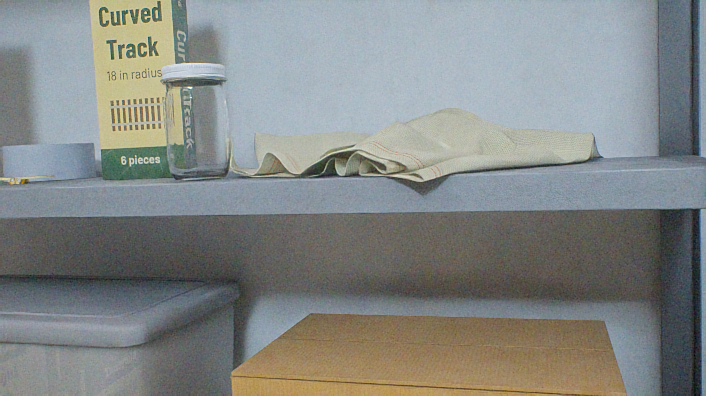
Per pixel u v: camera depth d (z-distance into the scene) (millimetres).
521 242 804
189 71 625
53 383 811
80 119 982
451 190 530
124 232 975
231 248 924
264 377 618
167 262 958
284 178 598
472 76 804
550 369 592
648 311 767
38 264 1028
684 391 747
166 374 975
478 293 825
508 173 516
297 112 877
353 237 868
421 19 817
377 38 836
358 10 840
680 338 744
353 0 841
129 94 751
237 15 891
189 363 961
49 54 988
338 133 734
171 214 610
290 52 873
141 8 739
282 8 871
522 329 720
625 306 774
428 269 842
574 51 767
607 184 495
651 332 768
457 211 531
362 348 679
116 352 760
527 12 779
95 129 975
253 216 910
